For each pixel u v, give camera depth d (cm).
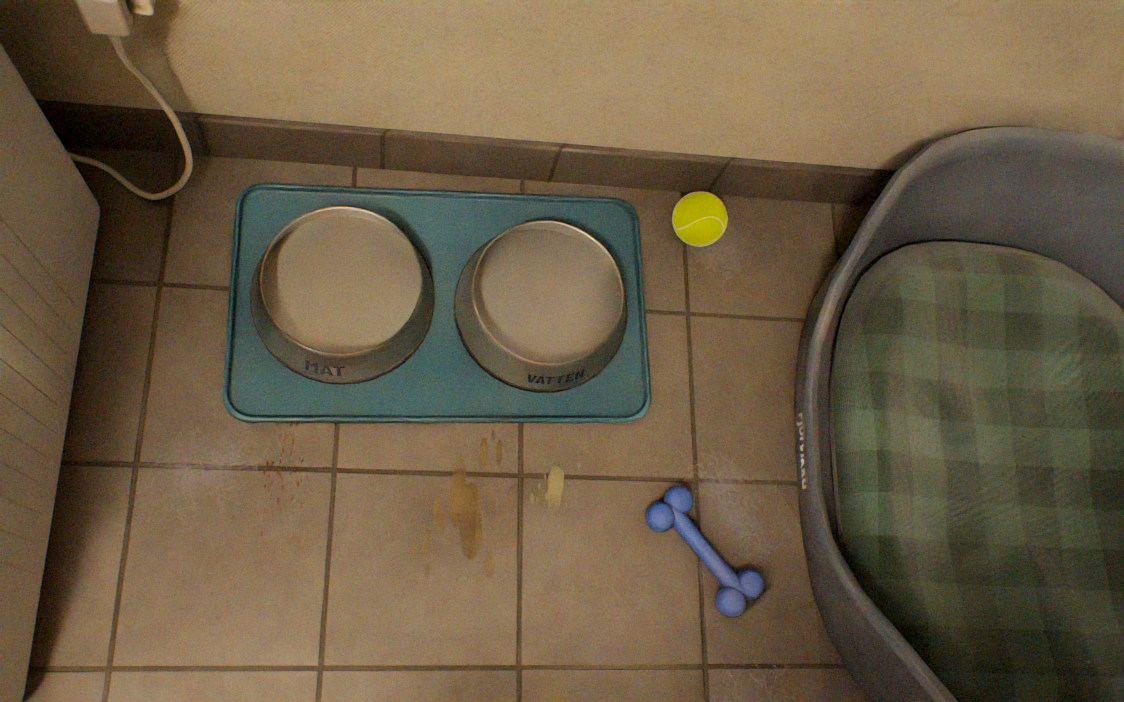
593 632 103.0
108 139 108.9
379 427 106.0
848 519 105.1
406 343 105.9
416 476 105.0
